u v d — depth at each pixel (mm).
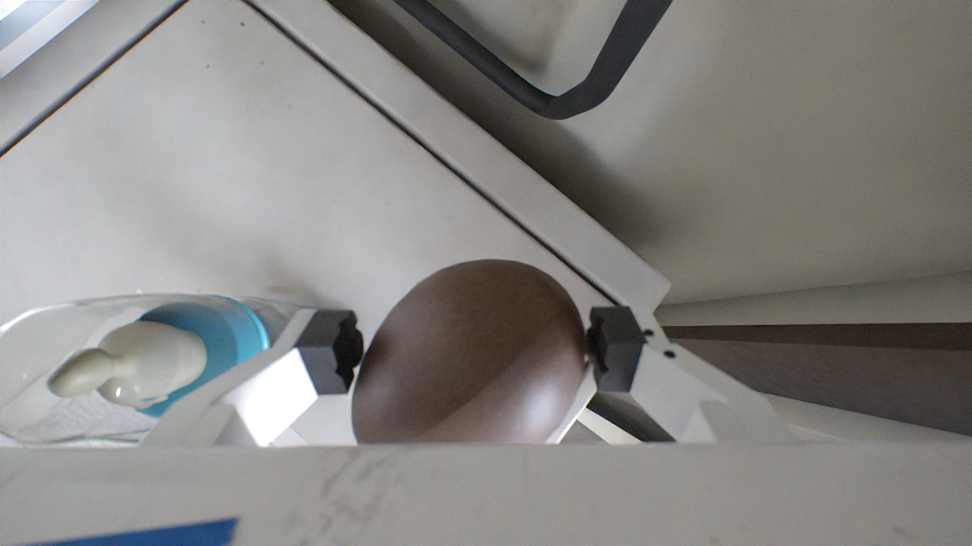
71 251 290
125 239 294
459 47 317
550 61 304
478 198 324
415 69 467
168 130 309
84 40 315
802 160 230
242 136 314
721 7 194
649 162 321
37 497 51
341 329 97
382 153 322
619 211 415
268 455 56
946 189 192
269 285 299
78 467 55
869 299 258
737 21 194
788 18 179
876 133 193
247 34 327
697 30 211
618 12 233
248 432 75
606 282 324
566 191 459
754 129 235
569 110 253
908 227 220
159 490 51
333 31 335
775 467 52
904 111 178
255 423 83
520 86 312
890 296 247
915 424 265
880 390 261
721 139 256
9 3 286
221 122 314
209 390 76
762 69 204
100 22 318
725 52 210
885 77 173
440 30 317
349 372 98
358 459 55
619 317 94
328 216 311
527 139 423
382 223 314
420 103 333
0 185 292
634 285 326
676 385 80
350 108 325
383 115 329
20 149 297
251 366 82
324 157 317
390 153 323
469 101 441
